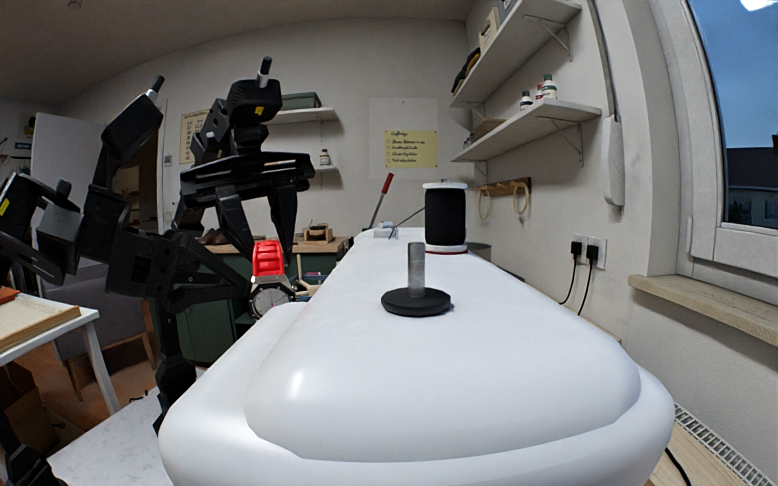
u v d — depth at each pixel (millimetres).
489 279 125
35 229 1173
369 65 1899
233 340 1688
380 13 1794
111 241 152
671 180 516
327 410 51
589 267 790
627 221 616
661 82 481
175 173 1966
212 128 304
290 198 298
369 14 1803
